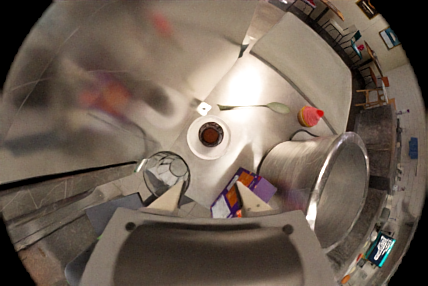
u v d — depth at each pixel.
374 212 0.506
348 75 0.309
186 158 0.305
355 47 0.863
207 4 0.061
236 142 0.310
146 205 0.492
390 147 0.521
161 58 0.081
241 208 0.100
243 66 0.306
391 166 0.460
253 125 0.312
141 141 0.144
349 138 0.116
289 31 0.293
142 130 0.131
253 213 0.083
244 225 0.056
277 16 0.307
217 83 0.304
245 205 0.093
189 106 0.234
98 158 0.081
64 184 0.051
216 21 0.092
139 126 0.120
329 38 1.299
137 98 0.090
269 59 0.290
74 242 0.355
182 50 0.094
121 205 0.302
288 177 0.178
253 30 0.304
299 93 0.314
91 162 0.074
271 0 1.209
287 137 0.318
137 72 0.070
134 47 0.051
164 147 0.252
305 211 0.120
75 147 0.052
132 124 0.106
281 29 0.287
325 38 1.291
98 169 0.093
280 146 0.275
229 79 0.305
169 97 0.141
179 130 0.279
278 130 0.316
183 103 0.196
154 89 0.103
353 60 1.310
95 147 0.072
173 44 0.078
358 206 0.133
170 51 0.083
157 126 0.163
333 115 0.305
